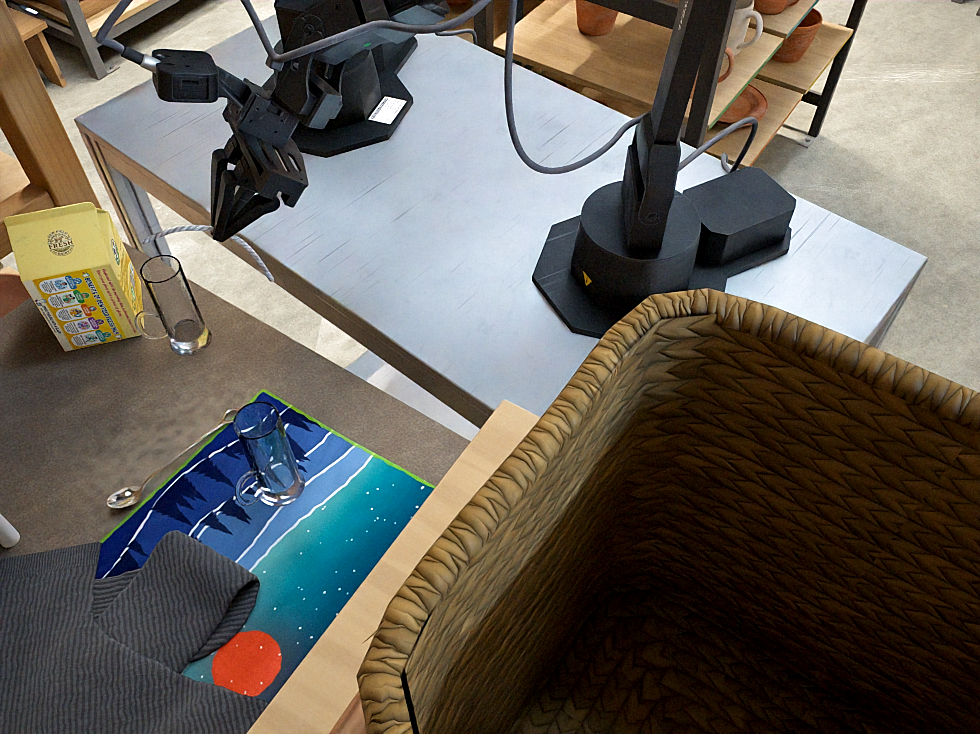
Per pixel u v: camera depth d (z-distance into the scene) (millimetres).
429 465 781
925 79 2893
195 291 919
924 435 291
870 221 2448
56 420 814
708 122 1561
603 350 291
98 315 842
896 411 292
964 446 285
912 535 327
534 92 1151
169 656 661
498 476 258
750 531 385
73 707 636
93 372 850
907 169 2594
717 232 898
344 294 918
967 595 331
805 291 919
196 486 766
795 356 302
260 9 3190
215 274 2322
